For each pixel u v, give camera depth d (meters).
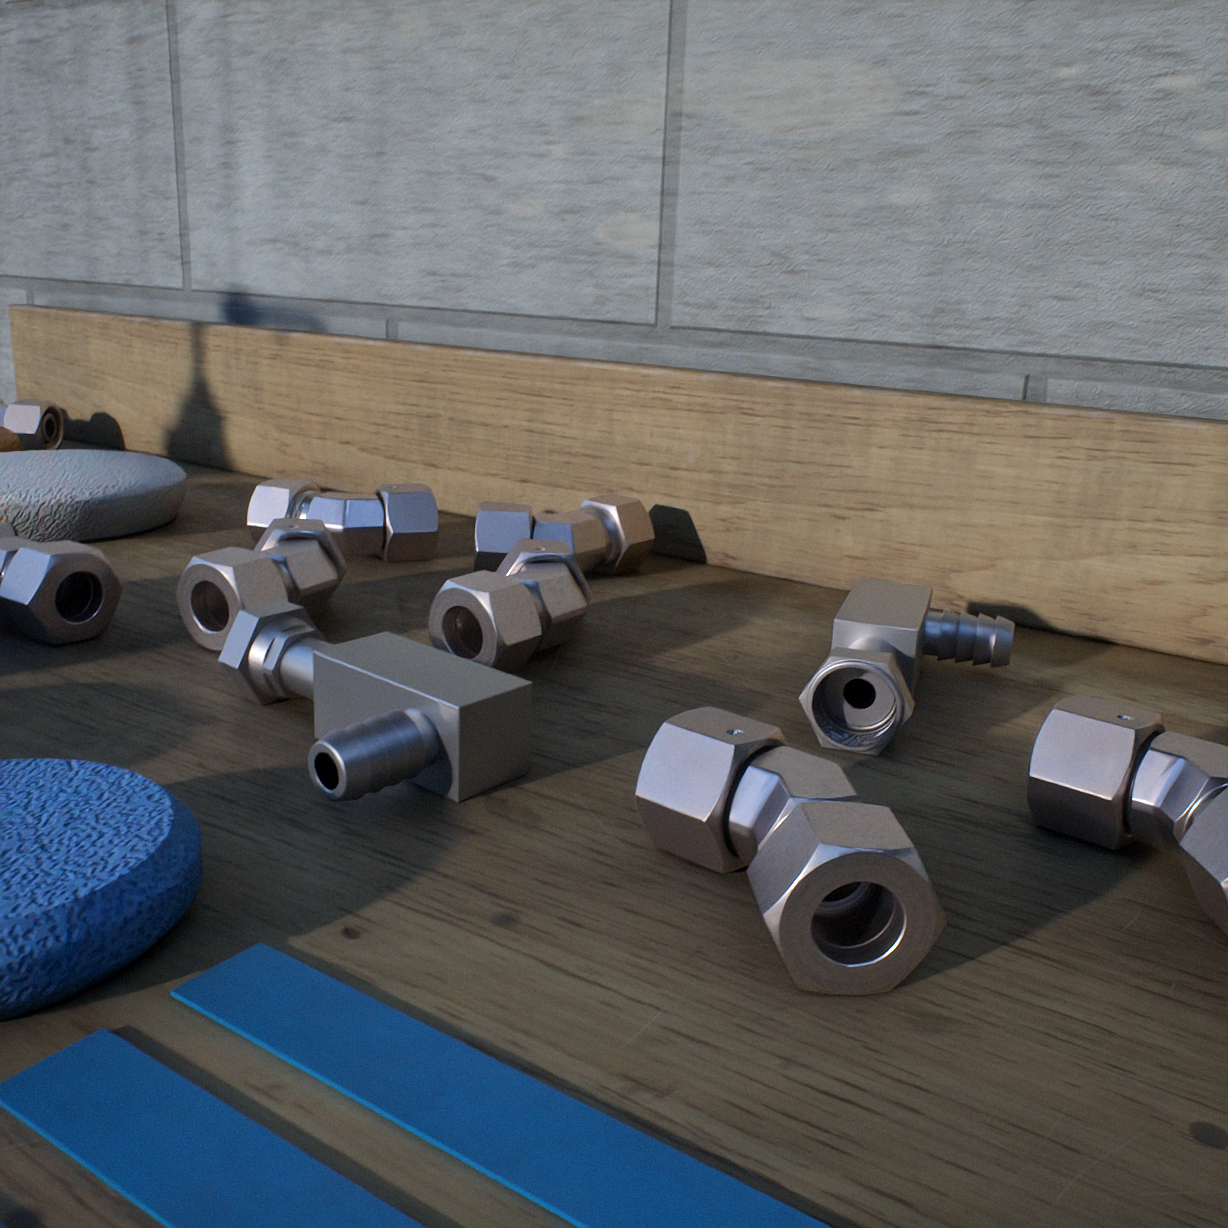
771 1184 0.211
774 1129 0.225
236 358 0.812
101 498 0.623
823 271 0.598
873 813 0.273
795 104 0.588
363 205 0.759
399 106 0.726
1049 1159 0.220
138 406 0.883
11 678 0.436
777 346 0.621
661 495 0.644
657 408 0.634
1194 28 0.488
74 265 0.940
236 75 0.797
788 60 0.586
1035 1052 0.250
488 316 0.722
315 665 0.384
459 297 0.731
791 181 0.598
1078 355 0.540
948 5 0.539
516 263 0.702
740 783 0.305
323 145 0.767
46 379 0.942
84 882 0.258
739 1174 0.213
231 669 0.412
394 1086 0.230
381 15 0.719
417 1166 0.212
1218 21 0.483
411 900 0.299
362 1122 0.222
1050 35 0.518
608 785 0.368
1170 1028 0.260
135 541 0.639
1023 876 0.323
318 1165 0.210
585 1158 0.214
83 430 0.929
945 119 0.550
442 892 0.303
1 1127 0.217
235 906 0.293
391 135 0.734
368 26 0.727
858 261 0.587
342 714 0.380
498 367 0.688
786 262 0.608
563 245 0.681
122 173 0.884
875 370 0.594
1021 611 0.548
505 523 0.572
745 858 0.310
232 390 0.821
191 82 0.823
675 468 0.636
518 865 0.318
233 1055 0.239
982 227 0.551
